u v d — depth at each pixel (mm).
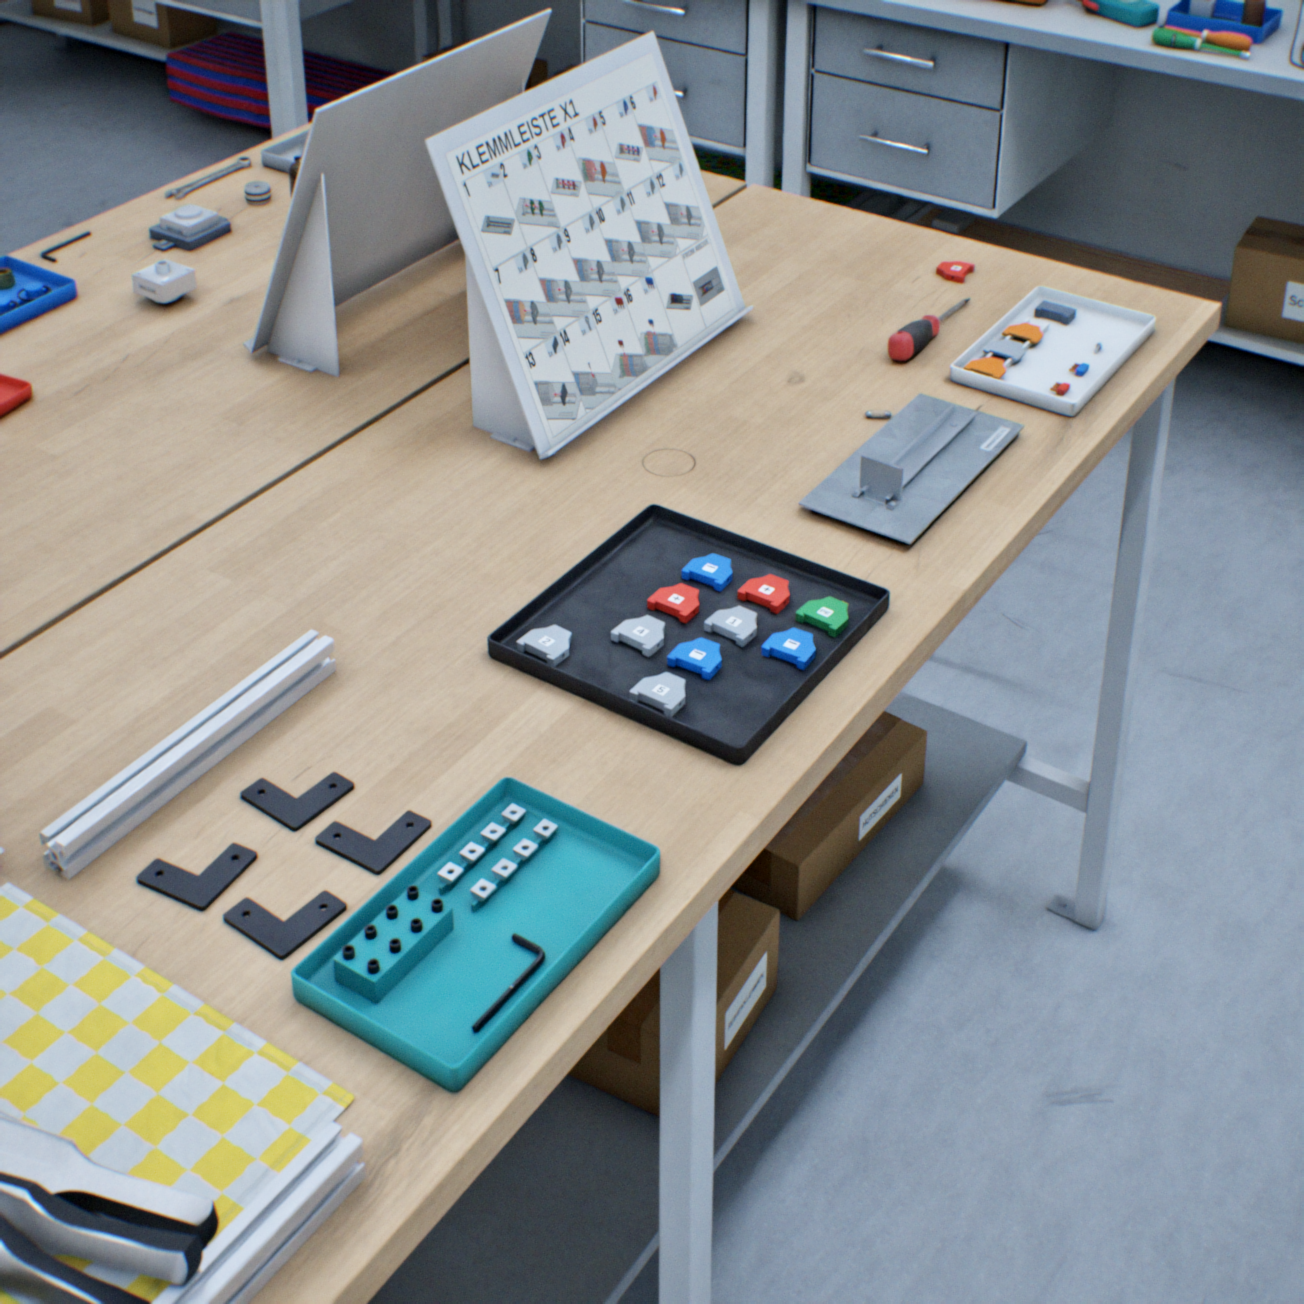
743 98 4233
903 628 1849
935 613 1871
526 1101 1369
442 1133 1324
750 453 2144
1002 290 2517
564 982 1447
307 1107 1342
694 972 1664
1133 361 2339
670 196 2351
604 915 1478
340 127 2185
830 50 4061
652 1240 2120
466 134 2089
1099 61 4281
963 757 2848
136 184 5501
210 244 2649
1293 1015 2744
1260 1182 2494
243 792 1631
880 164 4090
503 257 2108
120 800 1576
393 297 2500
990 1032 2717
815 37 4070
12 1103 1346
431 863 1550
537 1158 2215
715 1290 2355
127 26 6000
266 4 5041
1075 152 4290
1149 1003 2765
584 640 1826
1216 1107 2600
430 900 1487
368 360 2343
